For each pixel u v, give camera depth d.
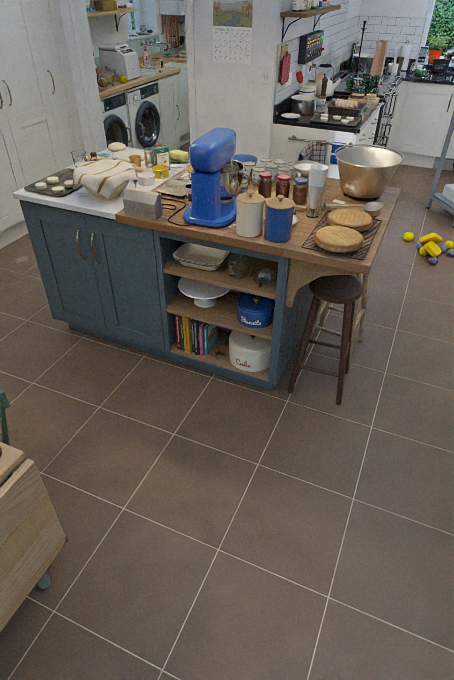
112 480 2.105
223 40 3.327
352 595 1.726
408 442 2.286
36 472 1.338
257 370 2.485
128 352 2.804
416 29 5.174
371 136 4.145
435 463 2.190
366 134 3.836
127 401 2.488
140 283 2.400
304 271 1.978
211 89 3.568
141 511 1.986
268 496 2.047
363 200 2.302
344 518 1.968
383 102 4.142
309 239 1.929
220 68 3.452
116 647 1.589
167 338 2.556
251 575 1.780
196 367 2.695
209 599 1.712
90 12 4.569
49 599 1.708
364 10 5.271
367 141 3.995
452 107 4.966
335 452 2.236
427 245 3.672
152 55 5.849
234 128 3.671
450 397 2.529
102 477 2.117
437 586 1.754
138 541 1.882
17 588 1.400
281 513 1.984
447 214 4.417
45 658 1.562
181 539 1.890
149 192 2.078
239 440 2.288
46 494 1.412
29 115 3.674
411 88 5.016
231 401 2.493
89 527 1.928
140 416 2.406
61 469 2.149
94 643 1.598
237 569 1.798
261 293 2.126
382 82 4.571
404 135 5.304
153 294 2.397
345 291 2.156
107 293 2.536
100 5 4.645
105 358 2.760
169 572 1.787
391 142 5.400
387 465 2.179
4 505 1.246
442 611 1.685
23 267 3.584
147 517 1.965
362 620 1.661
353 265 1.821
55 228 2.417
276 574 1.786
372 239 1.933
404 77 4.977
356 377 2.647
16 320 3.049
